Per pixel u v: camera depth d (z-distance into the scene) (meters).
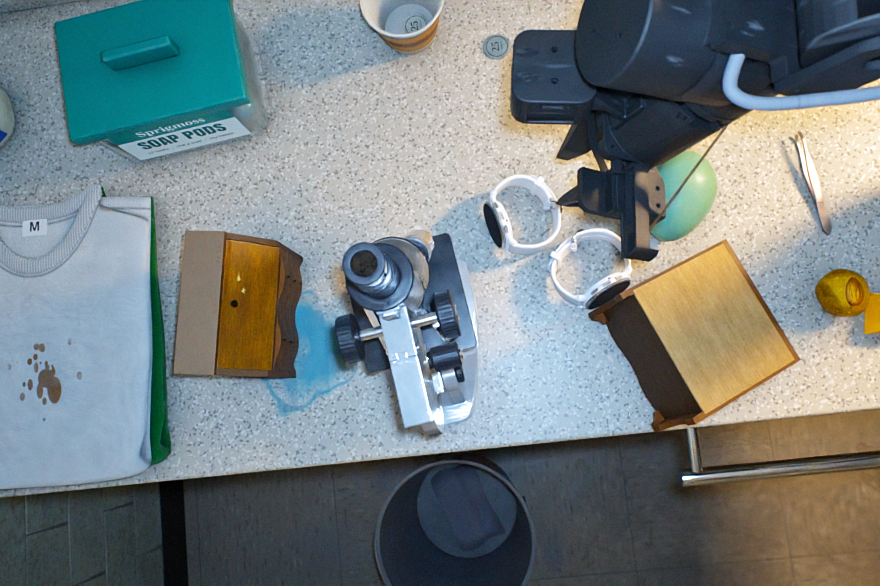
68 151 0.699
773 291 0.619
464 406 0.607
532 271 0.641
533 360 0.630
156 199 0.683
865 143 0.629
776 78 0.333
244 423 0.646
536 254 0.642
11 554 1.011
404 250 0.499
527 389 0.627
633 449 1.475
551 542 1.465
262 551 1.516
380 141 0.671
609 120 0.438
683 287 0.560
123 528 1.302
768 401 0.607
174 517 1.493
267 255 0.581
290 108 0.684
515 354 0.632
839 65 0.306
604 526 1.459
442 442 0.627
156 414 0.633
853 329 0.609
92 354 0.631
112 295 0.637
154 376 0.640
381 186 0.665
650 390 0.589
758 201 0.631
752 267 0.623
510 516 1.475
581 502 1.470
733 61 0.331
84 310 0.639
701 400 0.535
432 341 0.555
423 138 0.667
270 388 0.647
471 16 0.680
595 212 0.452
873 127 0.630
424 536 1.467
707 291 0.563
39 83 0.712
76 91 0.607
